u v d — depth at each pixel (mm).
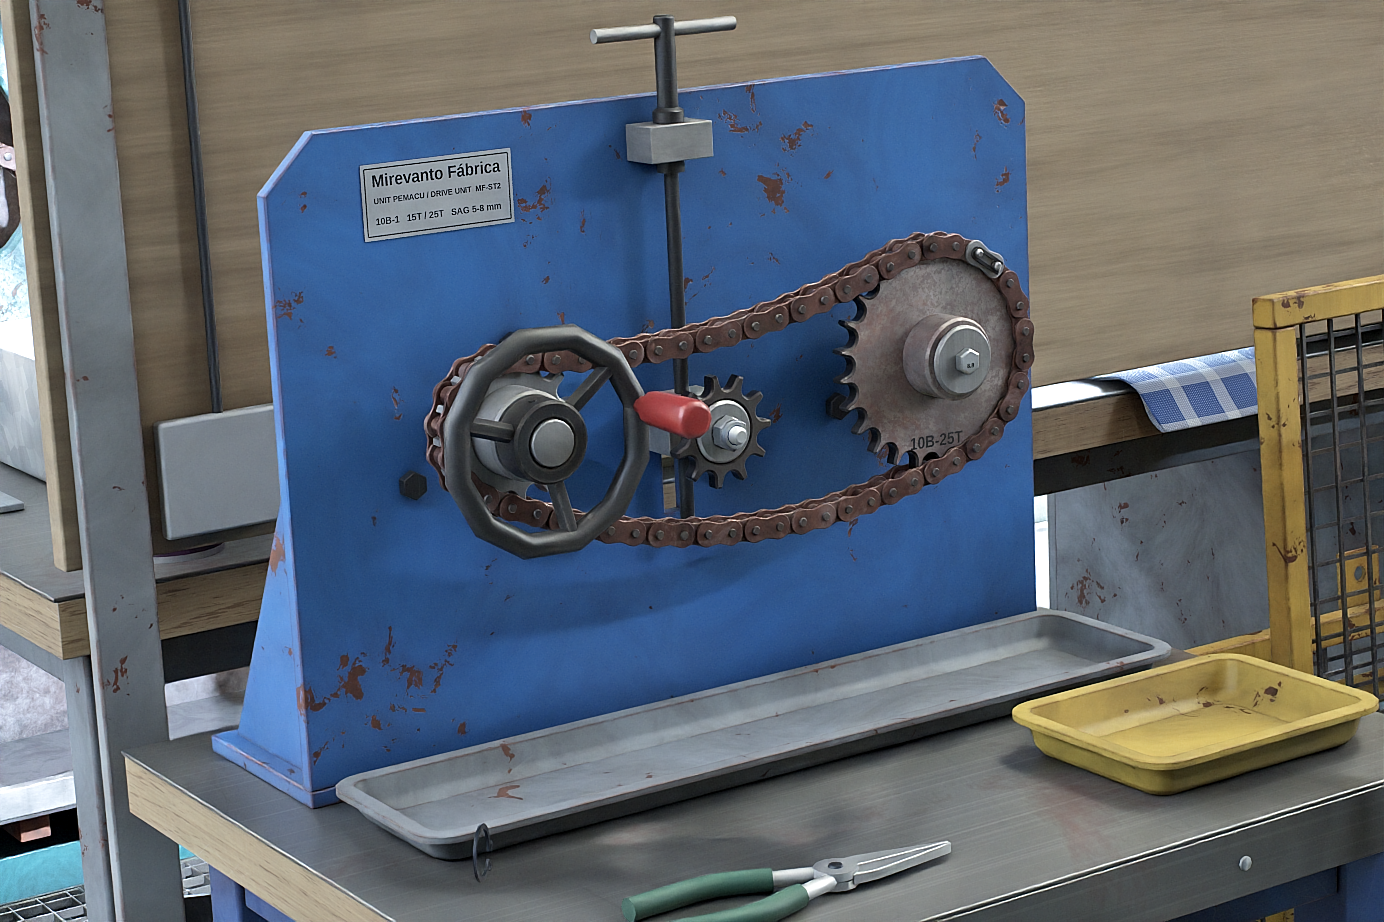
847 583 1764
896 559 1782
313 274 1540
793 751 1591
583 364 1570
